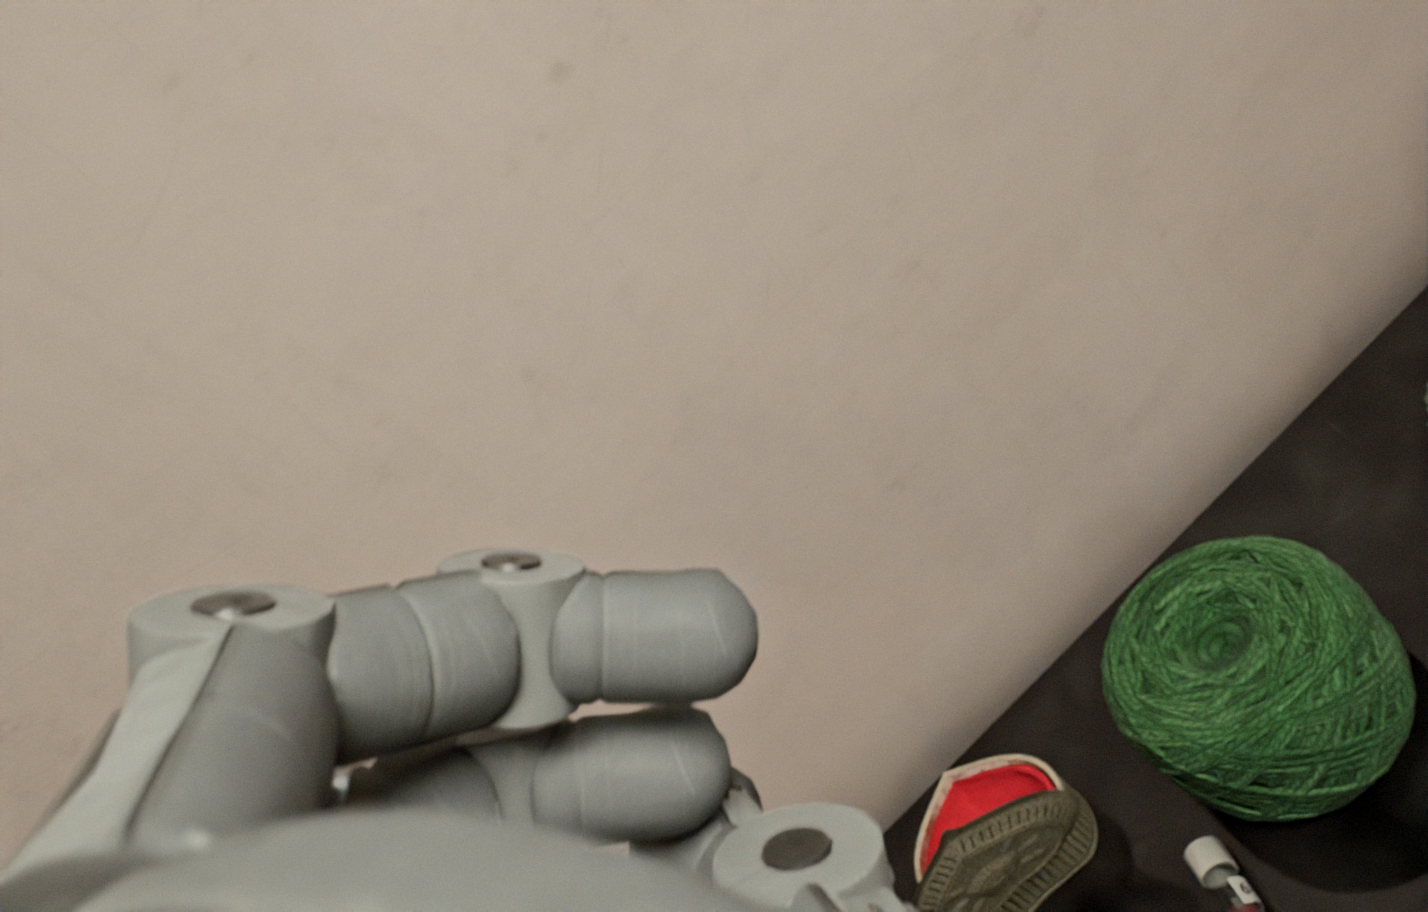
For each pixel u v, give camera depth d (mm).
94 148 444
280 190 468
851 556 614
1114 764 593
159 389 482
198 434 493
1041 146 560
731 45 500
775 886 124
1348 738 476
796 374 566
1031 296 589
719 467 572
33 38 425
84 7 426
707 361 550
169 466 495
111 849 63
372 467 521
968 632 657
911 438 599
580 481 553
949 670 663
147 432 487
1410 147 624
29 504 484
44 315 459
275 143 461
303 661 97
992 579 648
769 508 589
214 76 447
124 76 438
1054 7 536
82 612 506
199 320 477
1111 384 623
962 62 533
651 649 123
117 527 497
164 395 484
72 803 73
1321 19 580
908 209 552
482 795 126
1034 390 610
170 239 463
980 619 656
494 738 130
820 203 538
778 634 619
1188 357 632
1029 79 546
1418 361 612
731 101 508
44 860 63
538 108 486
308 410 503
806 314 556
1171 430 647
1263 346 644
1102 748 603
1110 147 571
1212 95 577
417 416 518
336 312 492
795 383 568
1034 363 604
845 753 662
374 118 469
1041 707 643
